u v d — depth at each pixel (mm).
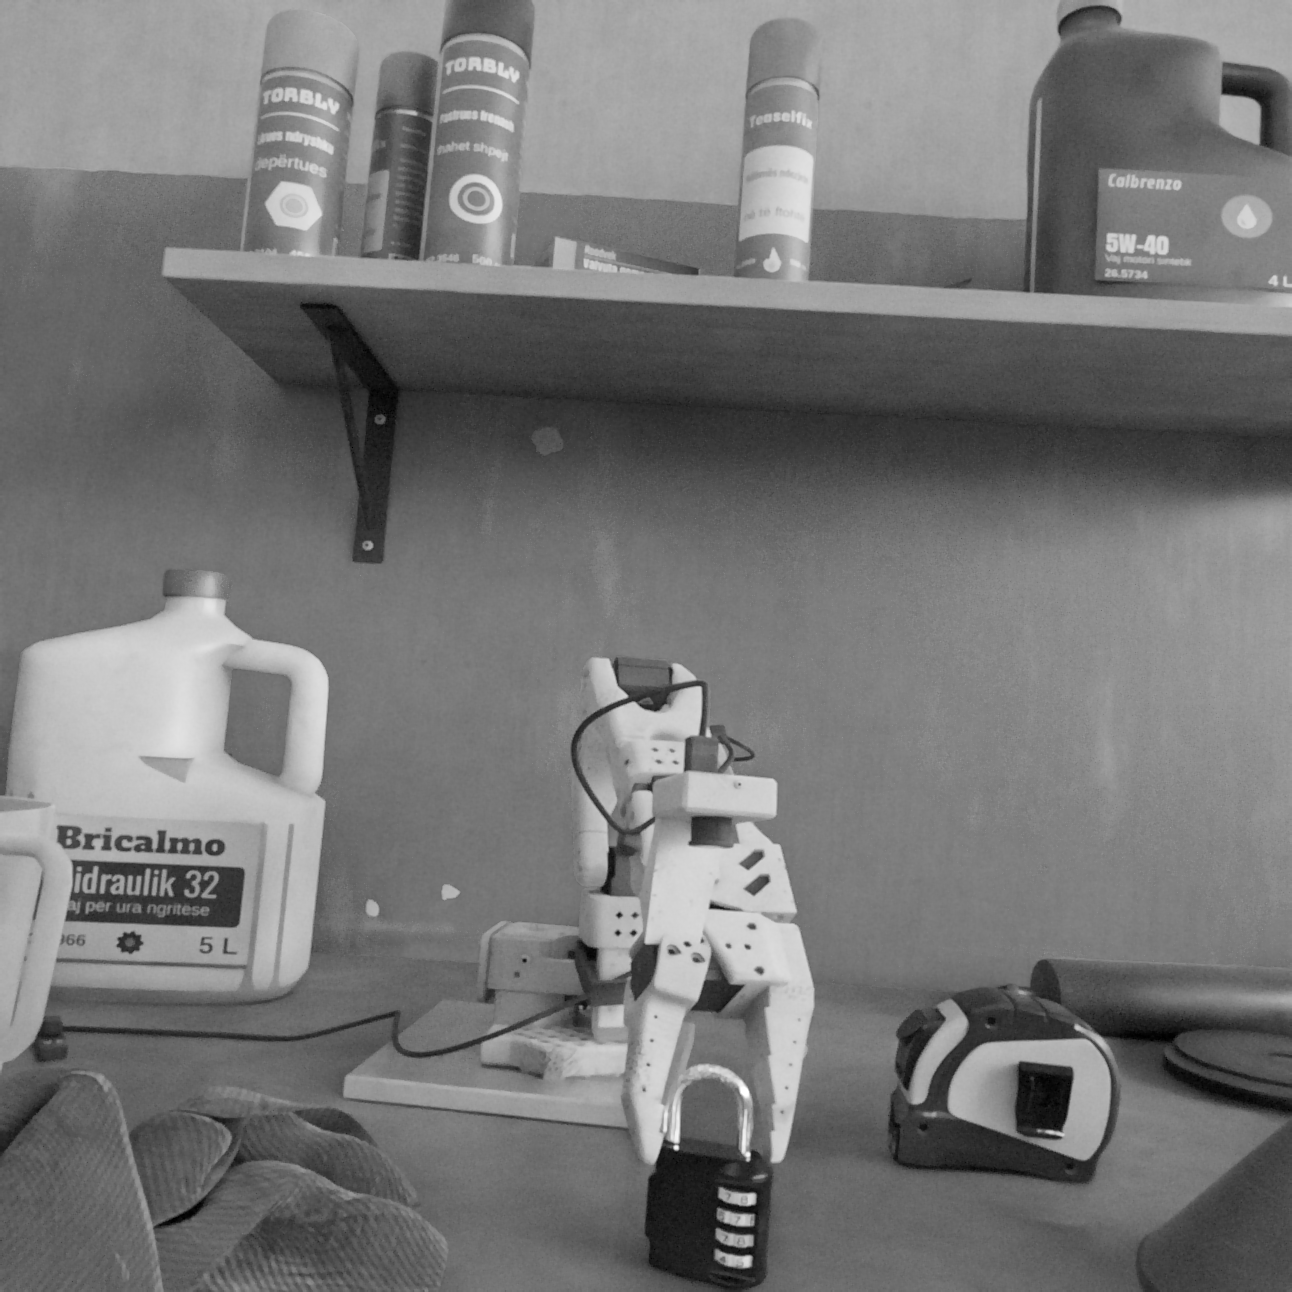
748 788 399
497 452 913
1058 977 740
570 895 877
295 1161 414
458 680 894
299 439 915
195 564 905
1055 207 755
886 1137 534
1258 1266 366
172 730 712
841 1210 448
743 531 904
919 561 901
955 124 938
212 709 748
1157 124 741
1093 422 896
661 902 426
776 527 905
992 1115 495
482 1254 394
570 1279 380
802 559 902
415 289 699
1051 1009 504
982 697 890
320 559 905
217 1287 359
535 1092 534
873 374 809
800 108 744
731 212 931
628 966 565
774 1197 457
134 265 931
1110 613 895
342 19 951
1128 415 872
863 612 897
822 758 886
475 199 740
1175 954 868
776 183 736
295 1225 380
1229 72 784
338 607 901
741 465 910
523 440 913
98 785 698
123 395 920
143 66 949
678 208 932
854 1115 563
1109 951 869
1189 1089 640
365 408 917
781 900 464
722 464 910
